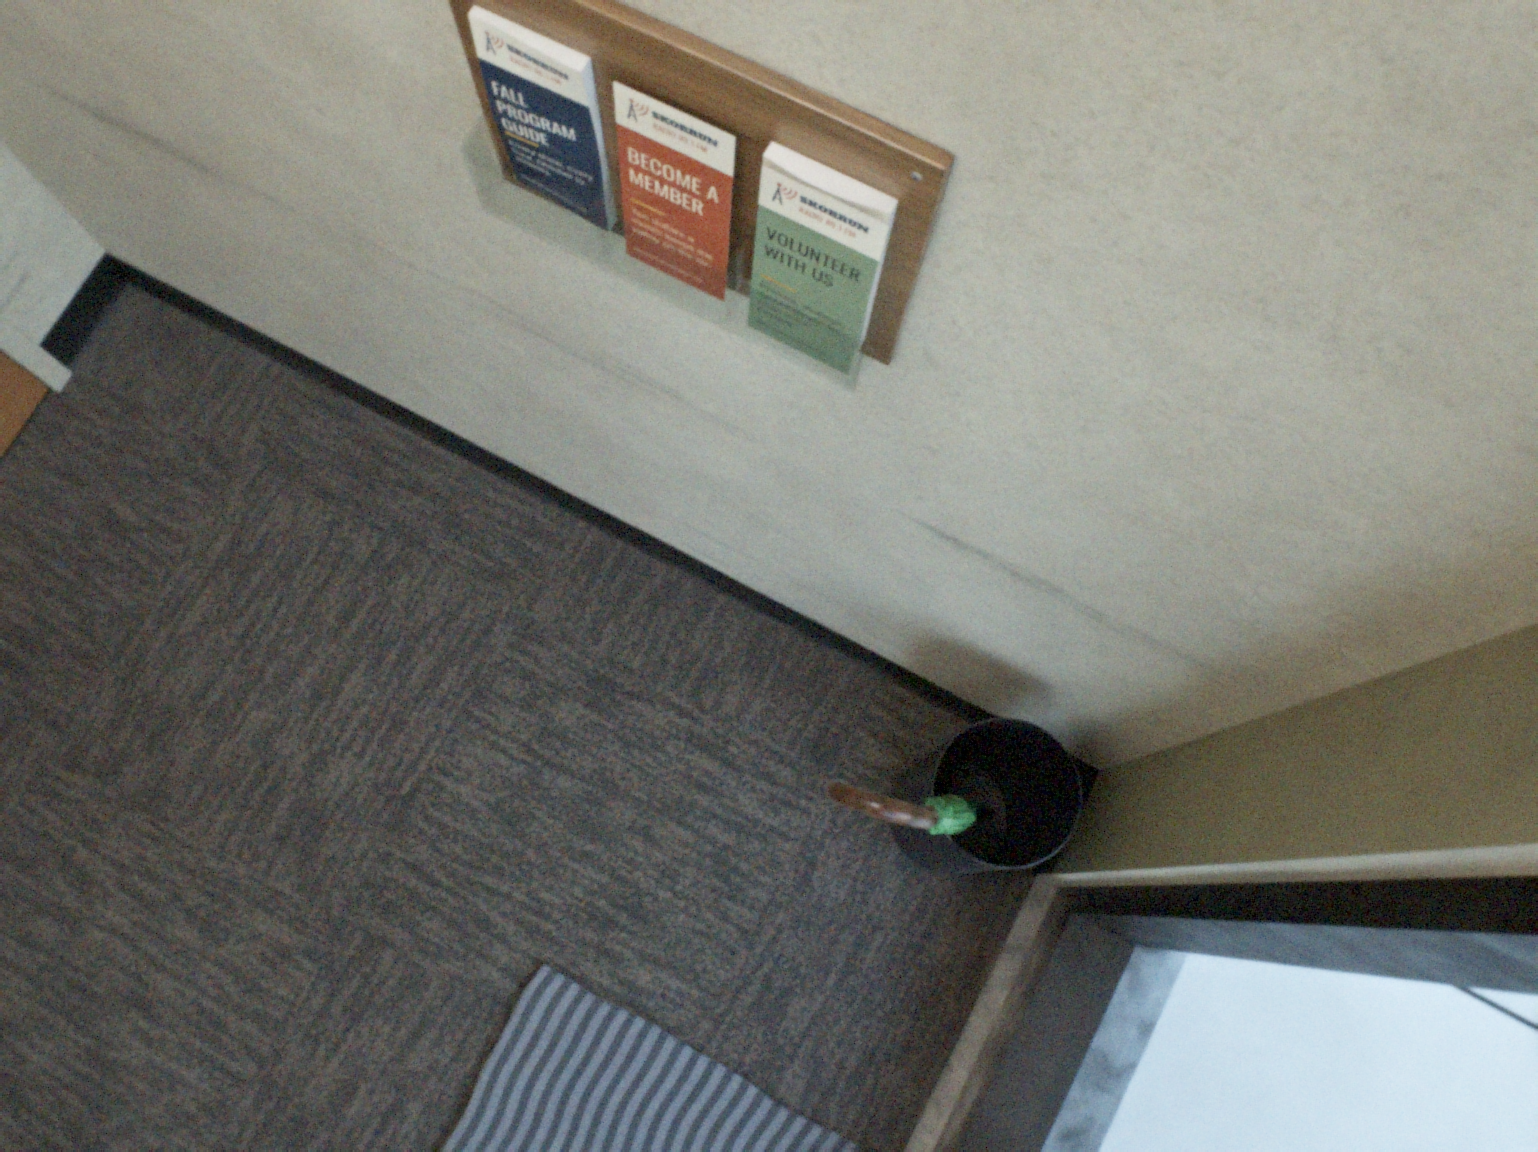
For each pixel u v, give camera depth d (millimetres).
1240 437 900
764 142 837
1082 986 1905
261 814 2124
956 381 1048
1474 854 861
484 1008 2051
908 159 774
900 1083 2023
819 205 834
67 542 2238
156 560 2229
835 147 801
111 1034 2039
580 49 843
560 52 847
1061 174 735
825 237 864
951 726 2158
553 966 2066
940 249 876
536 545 2234
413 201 1287
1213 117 631
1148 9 589
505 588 2216
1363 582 1002
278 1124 2008
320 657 2188
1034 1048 1884
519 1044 2029
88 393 2305
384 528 2242
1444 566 914
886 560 1597
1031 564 1349
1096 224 761
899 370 1084
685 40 786
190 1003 2052
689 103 838
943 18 665
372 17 973
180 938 2076
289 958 2069
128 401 2301
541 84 888
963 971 2064
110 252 2242
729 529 1843
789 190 836
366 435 2284
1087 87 658
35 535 2241
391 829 2119
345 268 1617
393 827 2119
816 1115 2012
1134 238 755
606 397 1565
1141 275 785
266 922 2082
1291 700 1322
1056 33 633
